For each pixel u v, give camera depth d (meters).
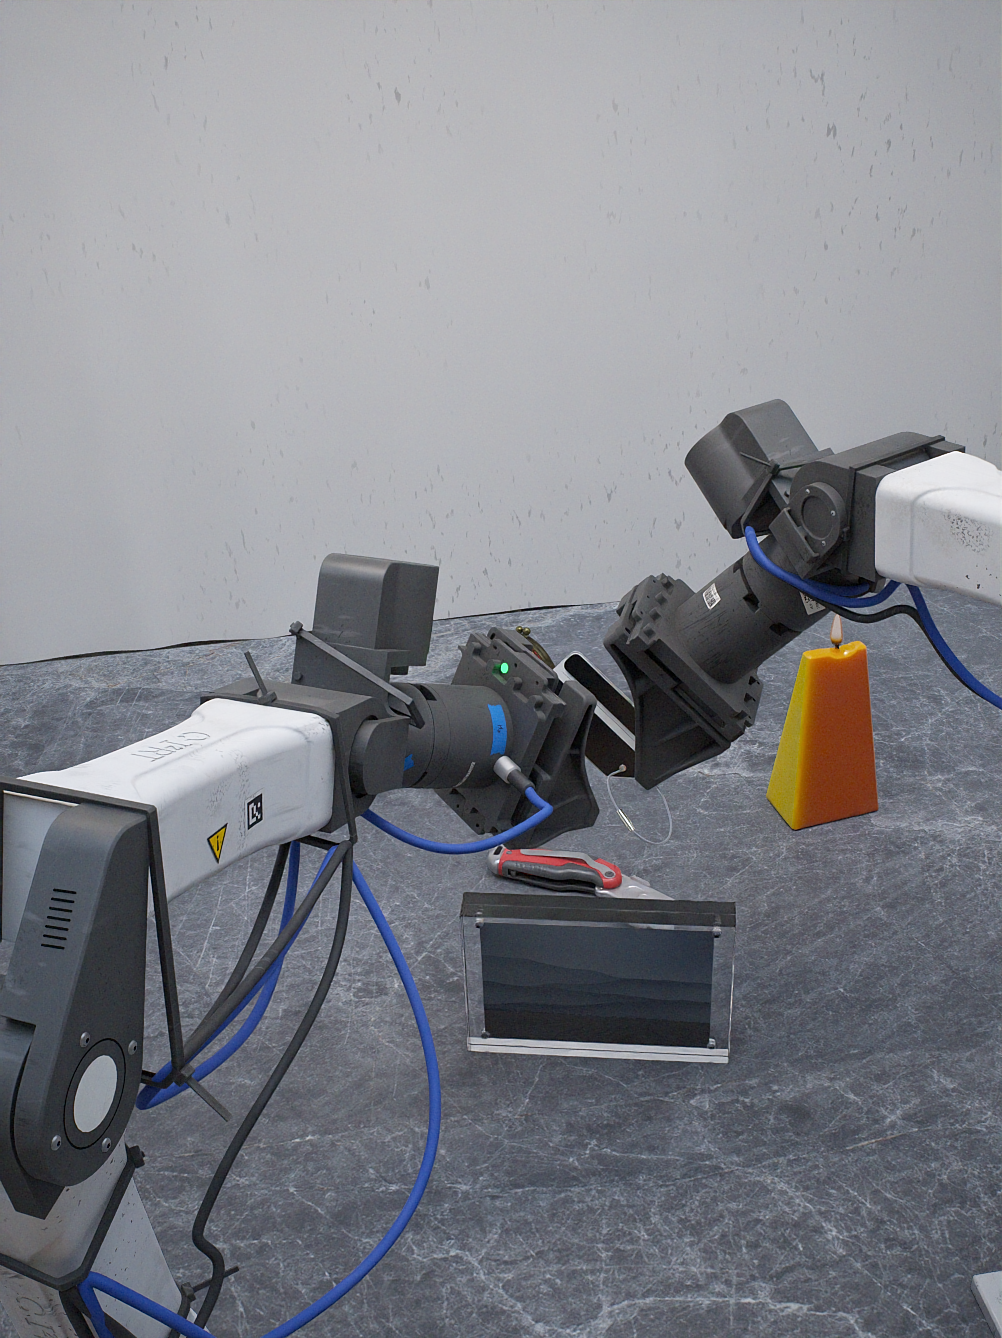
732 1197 0.971
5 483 1.480
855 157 1.445
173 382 1.458
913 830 1.285
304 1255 0.945
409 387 1.490
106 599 1.557
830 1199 0.967
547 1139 1.017
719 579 0.929
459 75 1.358
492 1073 1.069
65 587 1.545
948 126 1.446
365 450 1.519
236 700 0.725
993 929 1.177
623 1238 0.948
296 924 0.666
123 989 0.545
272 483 1.520
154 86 1.323
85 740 1.446
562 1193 0.979
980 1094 1.036
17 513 1.497
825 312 1.517
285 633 1.601
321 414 1.495
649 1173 0.990
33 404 1.449
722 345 1.516
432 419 1.511
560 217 1.431
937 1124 1.015
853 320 1.526
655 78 1.385
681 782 1.355
